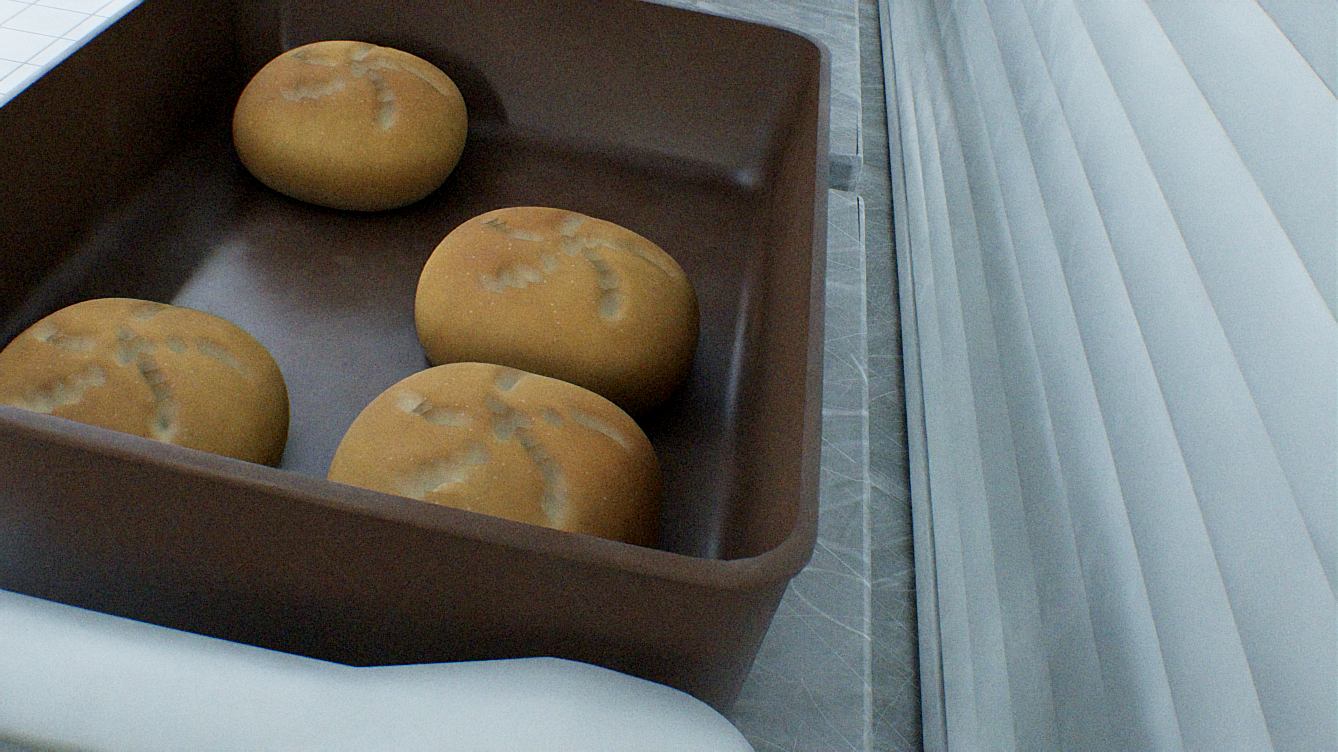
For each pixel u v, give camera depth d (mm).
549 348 398
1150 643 544
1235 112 564
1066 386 739
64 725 237
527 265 415
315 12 569
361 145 487
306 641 301
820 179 437
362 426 347
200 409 338
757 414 410
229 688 247
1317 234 463
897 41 1861
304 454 385
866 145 1734
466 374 362
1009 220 966
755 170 575
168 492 281
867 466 430
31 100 407
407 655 299
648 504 344
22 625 253
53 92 420
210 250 468
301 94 496
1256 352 496
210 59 541
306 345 430
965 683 820
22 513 291
